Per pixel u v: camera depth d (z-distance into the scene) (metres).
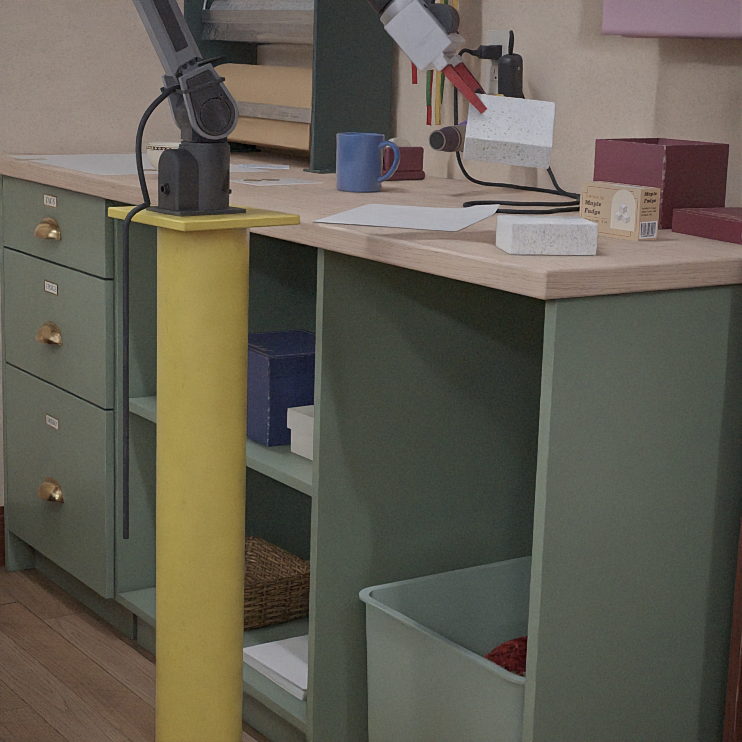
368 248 2.147
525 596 2.599
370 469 2.455
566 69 2.757
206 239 1.976
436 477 2.531
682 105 2.537
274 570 3.061
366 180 2.707
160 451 2.060
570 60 2.746
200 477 2.038
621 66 2.644
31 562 3.501
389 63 3.133
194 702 2.100
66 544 3.190
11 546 3.468
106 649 3.060
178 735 2.114
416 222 2.286
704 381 2.048
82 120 3.434
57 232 3.078
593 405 1.948
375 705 2.413
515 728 2.127
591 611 2.012
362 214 2.370
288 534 3.247
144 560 3.071
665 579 2.077
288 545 3.252
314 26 3.030
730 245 2.141
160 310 2.024
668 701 2.124
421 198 2.646
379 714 2.407
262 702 2.612
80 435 3.084
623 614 2.045
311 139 3.075
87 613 3.246
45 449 3.237
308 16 3.115
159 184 1.996
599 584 2.011
